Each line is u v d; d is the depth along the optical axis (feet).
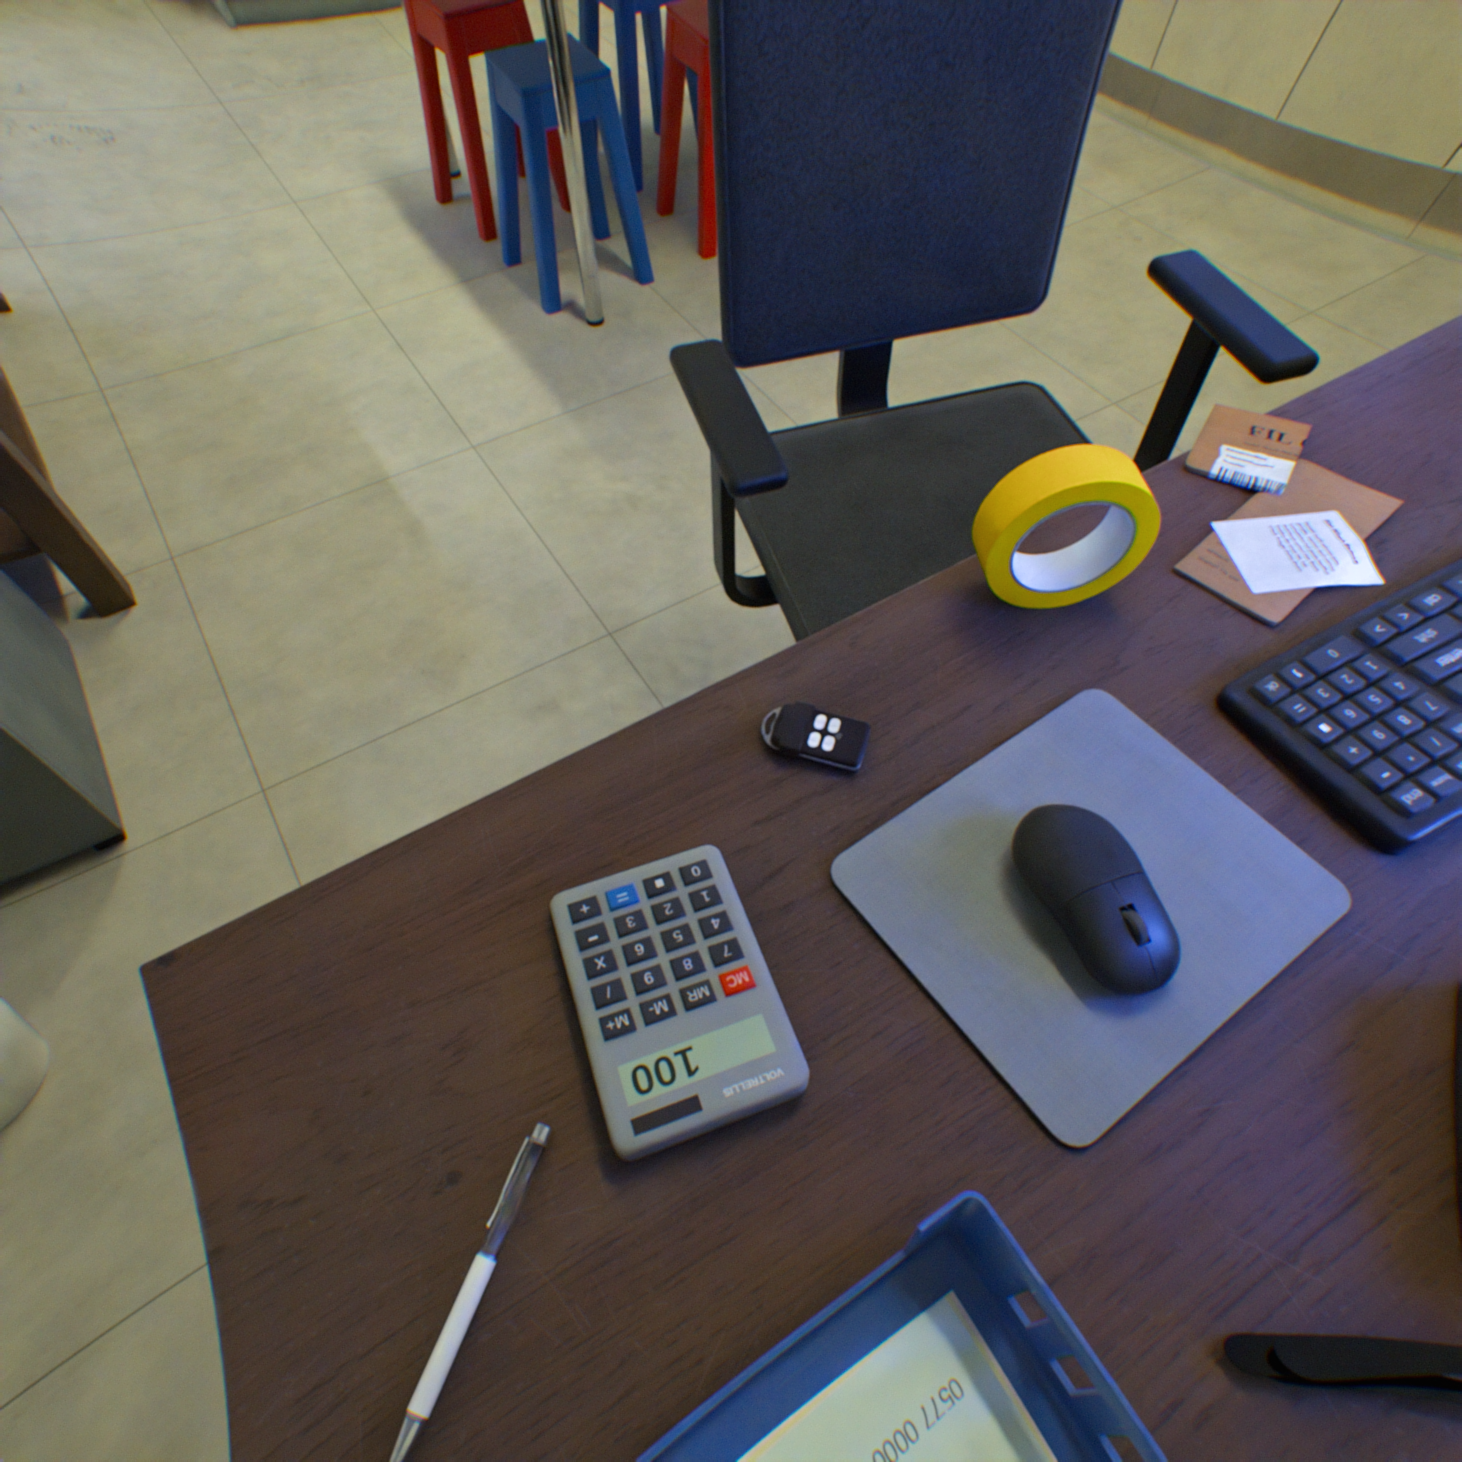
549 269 7.010
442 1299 1.389
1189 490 2.398
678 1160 1.494
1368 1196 1.467
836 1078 1.565
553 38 5.665
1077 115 3.404
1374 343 6.872
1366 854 1.797
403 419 6.513
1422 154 7.129
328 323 7.210
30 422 6.493
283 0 10.200
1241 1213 1.448
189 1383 3.389
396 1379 1.339
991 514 1.997
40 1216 3.695
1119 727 1.956
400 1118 1.535
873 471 3.824
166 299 7.393
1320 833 1.824
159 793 4.764
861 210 3.413
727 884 1.720
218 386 6.753
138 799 4.745
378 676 5.190
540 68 6.359
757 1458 1.269
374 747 4.914
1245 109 8.062
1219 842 1.799
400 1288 1.398
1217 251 7.659
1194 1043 1.581
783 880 1.774
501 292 7.439
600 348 6.983
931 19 3.054
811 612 3.424
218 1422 3.330
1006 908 1.724
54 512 4.930
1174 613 2.156
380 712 5.046
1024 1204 1.454
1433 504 2.352
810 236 3.416
